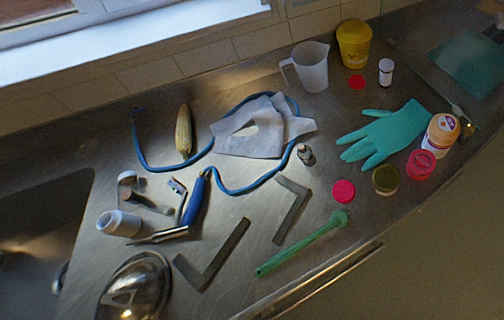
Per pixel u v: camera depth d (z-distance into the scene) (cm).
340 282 59.7
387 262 71.2
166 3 50.8
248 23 59.5
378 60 85.9
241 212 32.0
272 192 38.4
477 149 56.7
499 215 94.4
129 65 36.2
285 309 24.9
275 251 27.3
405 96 72.5
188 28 45.3
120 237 17.3
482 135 61.1
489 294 57.2
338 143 53.8
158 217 23.6
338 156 51.0
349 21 78.4
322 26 78.8
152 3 47.3
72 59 24.6
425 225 90.2
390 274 66.0
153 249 18.6
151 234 20.4
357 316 47.9
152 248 18.6
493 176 117.6
